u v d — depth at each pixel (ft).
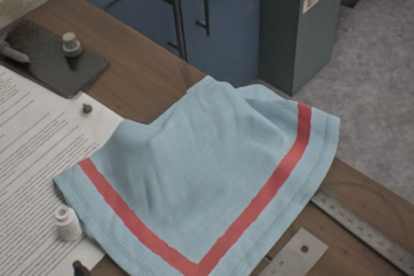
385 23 6.334
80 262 1.479
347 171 1.696
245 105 1.683
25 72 2.043
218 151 1.634
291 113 1.753
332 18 5.481
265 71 5.778
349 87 5.772
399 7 6.486
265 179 1.645
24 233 1.635
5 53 2.063
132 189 1.639
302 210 1.624
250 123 1.675
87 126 1.873
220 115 1.654
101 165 1.744
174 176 1.594
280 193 1.640
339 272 1.499
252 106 1.807
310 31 5.254
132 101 1.936
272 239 1.564
